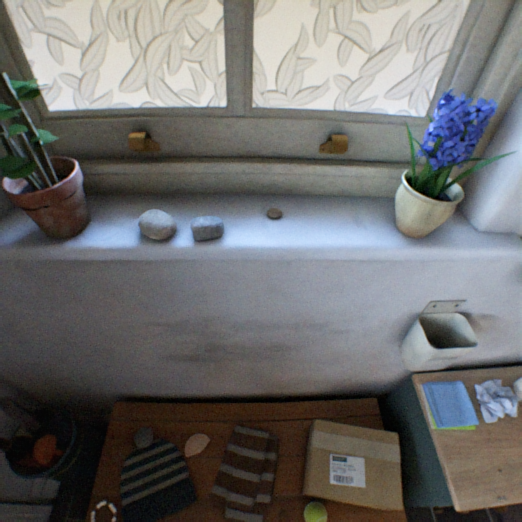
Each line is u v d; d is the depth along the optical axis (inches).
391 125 17.05
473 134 12.69
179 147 17.75
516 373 34.32
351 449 31.51
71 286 20.87
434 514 44.25
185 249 16.08
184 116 16.51
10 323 24.71
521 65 13.50
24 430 35.70
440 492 28.22
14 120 15.65
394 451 31.37
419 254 16.85
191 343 27.95
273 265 19.82
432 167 14.56
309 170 18.25
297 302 23.21
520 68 13.61
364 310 24.50
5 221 16.99
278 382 36.68
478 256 17.14
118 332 26.12
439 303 24.01
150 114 16.35
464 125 13.00
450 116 12.65
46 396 40.55
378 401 45.72
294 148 18.10
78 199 15.29
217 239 16.43
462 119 12.87
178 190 19.11
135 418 37.36
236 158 18.16
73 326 25.22
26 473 32.20
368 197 19.94
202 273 20.20
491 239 17.50
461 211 19.47
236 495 31.28
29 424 22.25
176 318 24.48
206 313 24.01
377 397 43.96
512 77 13.96
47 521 41.47
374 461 30.69
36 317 24.00
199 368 32.60
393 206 19.37
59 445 43.00
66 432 33.52
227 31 13.48
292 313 24.40
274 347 29.05
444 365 25.81
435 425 30.02
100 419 47.93
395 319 25.90
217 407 38.98
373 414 38.92
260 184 19.01
